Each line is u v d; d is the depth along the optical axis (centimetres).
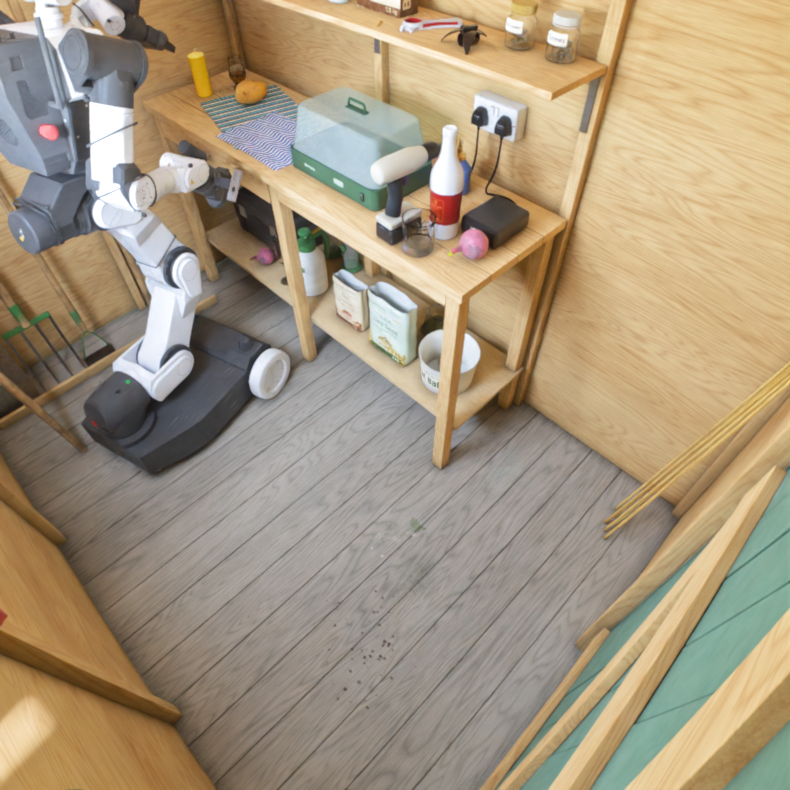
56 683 93.8
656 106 117.6
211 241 244.6
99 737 93.5
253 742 143.8
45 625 110.9
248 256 237.5
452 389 161.9
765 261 119.7
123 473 196.2
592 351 174.3
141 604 166.9
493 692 152.9
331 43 177.9
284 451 202.1
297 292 199.7
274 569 174.2
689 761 30.3
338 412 213.2
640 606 118.0
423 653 158.4
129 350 188.3
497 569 174.1
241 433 207.1
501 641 160.3
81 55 103.9
